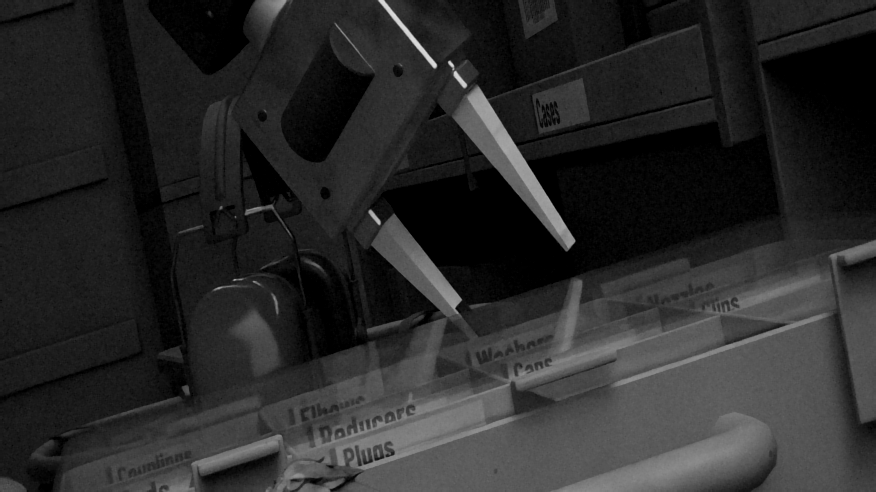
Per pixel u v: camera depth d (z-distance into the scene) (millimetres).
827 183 1203
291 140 1123
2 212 3963
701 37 1268
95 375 4004
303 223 3366
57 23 3990
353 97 1098
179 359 2938
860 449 733
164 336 3873
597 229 2041
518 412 803
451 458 703
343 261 3382
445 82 1089
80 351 3987
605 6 1695
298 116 1115
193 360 1287
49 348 3973
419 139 2154
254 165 1460
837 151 1205
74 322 3995
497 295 2211
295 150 1124
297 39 1114
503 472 707
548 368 703
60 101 3991
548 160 1970
